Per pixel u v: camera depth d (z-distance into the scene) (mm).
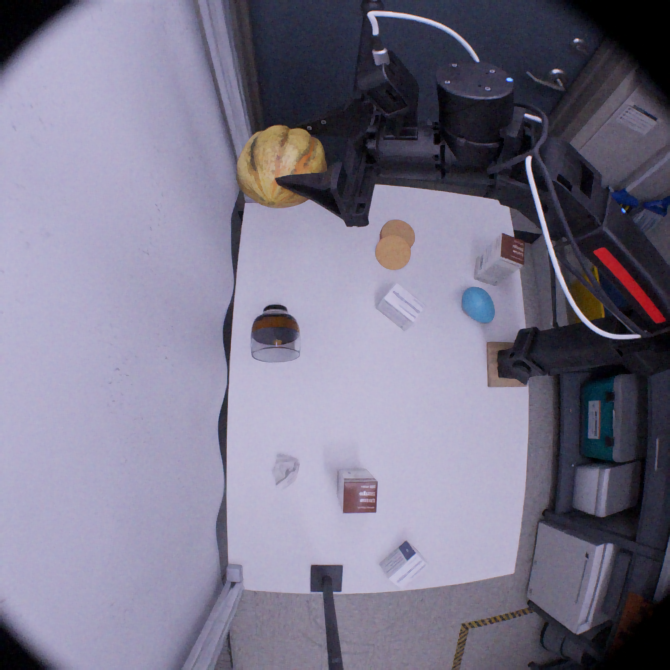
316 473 670
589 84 687
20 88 119
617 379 1210
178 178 386
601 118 775
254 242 740
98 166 229
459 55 775
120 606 242
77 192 209
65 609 159
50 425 197
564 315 1448
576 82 728
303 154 342
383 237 722
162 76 294
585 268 251
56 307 190
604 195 245
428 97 975
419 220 760
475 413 696
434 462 679
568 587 1111
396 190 771
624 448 1144
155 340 356
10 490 144
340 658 353
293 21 702
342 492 557
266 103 1036
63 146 180
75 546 191
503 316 731
